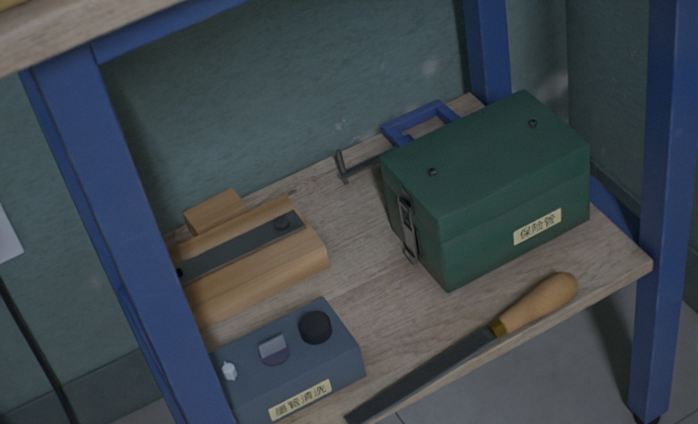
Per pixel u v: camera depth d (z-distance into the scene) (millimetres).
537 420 1253
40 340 1215
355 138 1269
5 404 1246
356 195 1139
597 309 1359
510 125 1029
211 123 1155
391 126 1189
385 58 1219
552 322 987
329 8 1141
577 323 1348
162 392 1240
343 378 951
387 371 966
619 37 1227
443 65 1268
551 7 1297
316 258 1053
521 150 1001
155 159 1147
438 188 981
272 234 1062
